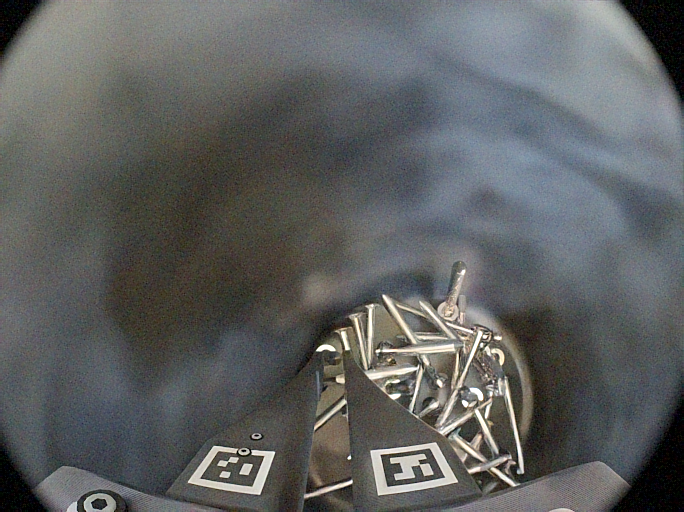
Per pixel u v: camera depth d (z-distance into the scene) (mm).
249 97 65
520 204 120
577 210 103
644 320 86
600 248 104
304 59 64
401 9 57
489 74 73
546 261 138
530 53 62
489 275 179
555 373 160
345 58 67
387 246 160
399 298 227
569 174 93
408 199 128
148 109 51
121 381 71
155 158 60
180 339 94
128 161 55
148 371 82
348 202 118
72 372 54
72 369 54
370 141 95
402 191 122
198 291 95
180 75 51
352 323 207
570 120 75
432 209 136
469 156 105
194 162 68
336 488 146
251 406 151
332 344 221
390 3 55
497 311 204
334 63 67
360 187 113
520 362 195
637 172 67
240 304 119
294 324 171
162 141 59
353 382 102
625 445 75
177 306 89
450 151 104
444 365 205
